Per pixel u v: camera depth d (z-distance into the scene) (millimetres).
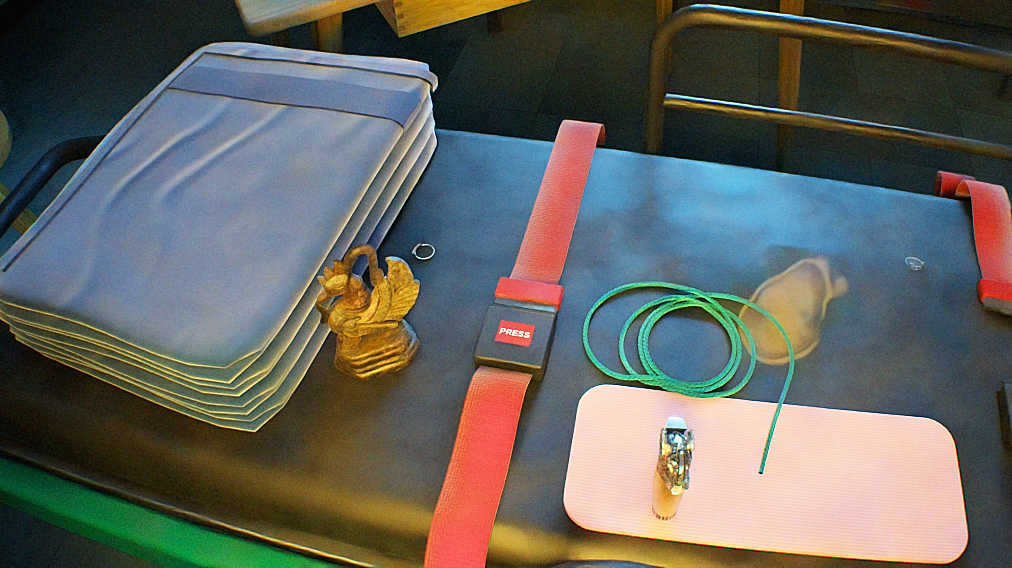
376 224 755
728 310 707
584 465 602
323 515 602
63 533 1348
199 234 677
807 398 637
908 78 2268
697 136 2088
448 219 803
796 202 802
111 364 635
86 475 693
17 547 1323
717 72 2298
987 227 750
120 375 642
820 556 542
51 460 704
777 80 2264
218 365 577
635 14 2548
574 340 691
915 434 601
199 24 2661
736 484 583
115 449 640
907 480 573
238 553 640
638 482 589
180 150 760
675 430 527
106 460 649
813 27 788
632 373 660
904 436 601
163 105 814
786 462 593
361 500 596
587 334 695
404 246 779
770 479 584
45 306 623
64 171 2118
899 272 729
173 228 687
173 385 617
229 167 737
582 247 769
